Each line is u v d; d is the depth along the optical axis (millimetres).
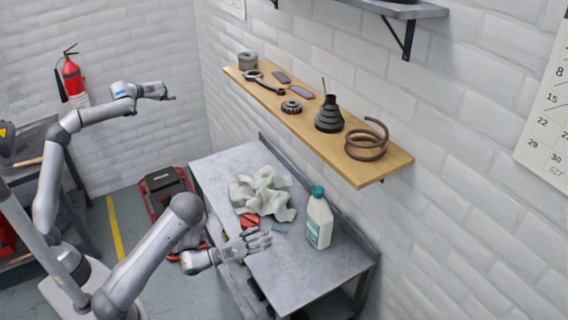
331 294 1408
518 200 611
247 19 1479
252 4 1386
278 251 1149
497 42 550
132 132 2425
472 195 723
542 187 551
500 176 638
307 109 1056
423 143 817
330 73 1070
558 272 549
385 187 1009
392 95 860
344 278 1059
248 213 1250
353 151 874
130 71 2171
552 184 518
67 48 1826
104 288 771
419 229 926
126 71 2154
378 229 1112
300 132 946
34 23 1617
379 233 1112
